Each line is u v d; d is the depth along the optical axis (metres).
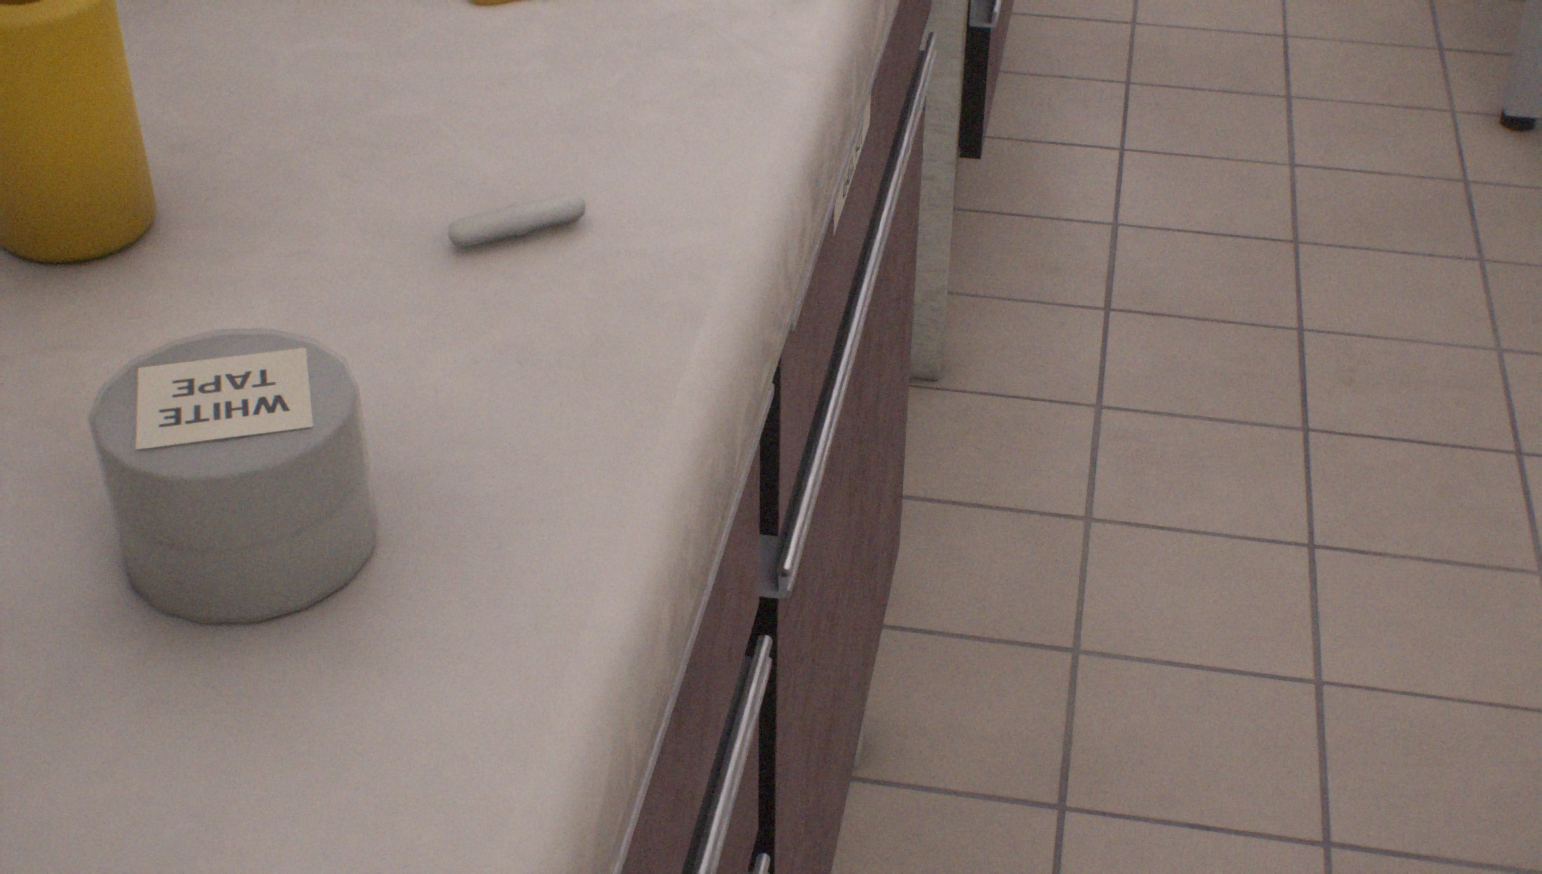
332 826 0.373
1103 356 2.111
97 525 0.444
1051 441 1.986
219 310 0.515
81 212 0.523
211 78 0.622
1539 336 2.145
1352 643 1.750
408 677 0.405
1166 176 2.424
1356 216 2.349
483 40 0.645
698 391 0.489
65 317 0.512
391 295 0.521
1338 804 1.596
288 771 0.384
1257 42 2.728
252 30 0.650
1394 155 2.471
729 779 0.723
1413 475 1.946
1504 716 1.678
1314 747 1.647
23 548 0.437
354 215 0.554
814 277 0.825
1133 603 1.791
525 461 0.464
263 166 0.577
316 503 0.410
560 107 0.608
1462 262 2.268
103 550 0.437
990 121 2.536
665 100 0.612
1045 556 1.843
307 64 0.630
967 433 1.996
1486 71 2.662
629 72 0.627
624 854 0.537
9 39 0.491
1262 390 2.060
